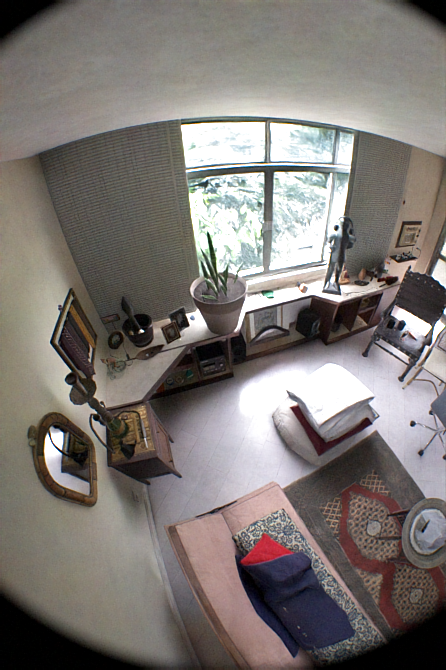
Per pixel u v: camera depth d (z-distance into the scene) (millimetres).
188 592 1045
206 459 1972
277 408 2235
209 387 2592
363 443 1941
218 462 1948
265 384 2588
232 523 1271
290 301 2511
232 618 617
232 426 2226
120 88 388
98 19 106
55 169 1160
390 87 340
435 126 573
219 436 2149
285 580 807
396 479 1597
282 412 2124
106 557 725
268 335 2919
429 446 1757
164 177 1493
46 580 334
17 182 846
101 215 1500
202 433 2177
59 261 1369
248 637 522
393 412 2142
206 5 124
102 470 1171
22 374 769
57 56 150
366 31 142
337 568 1112
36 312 995
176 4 115
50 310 1152
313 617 617
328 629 532
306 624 588
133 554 964
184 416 2324
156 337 2162
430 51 127
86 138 1121
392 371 2550
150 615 651
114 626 397
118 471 1382
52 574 377
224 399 2469
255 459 1955
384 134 1402
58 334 1195
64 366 1175
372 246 2607
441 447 1709
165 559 1258
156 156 1377
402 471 1639
